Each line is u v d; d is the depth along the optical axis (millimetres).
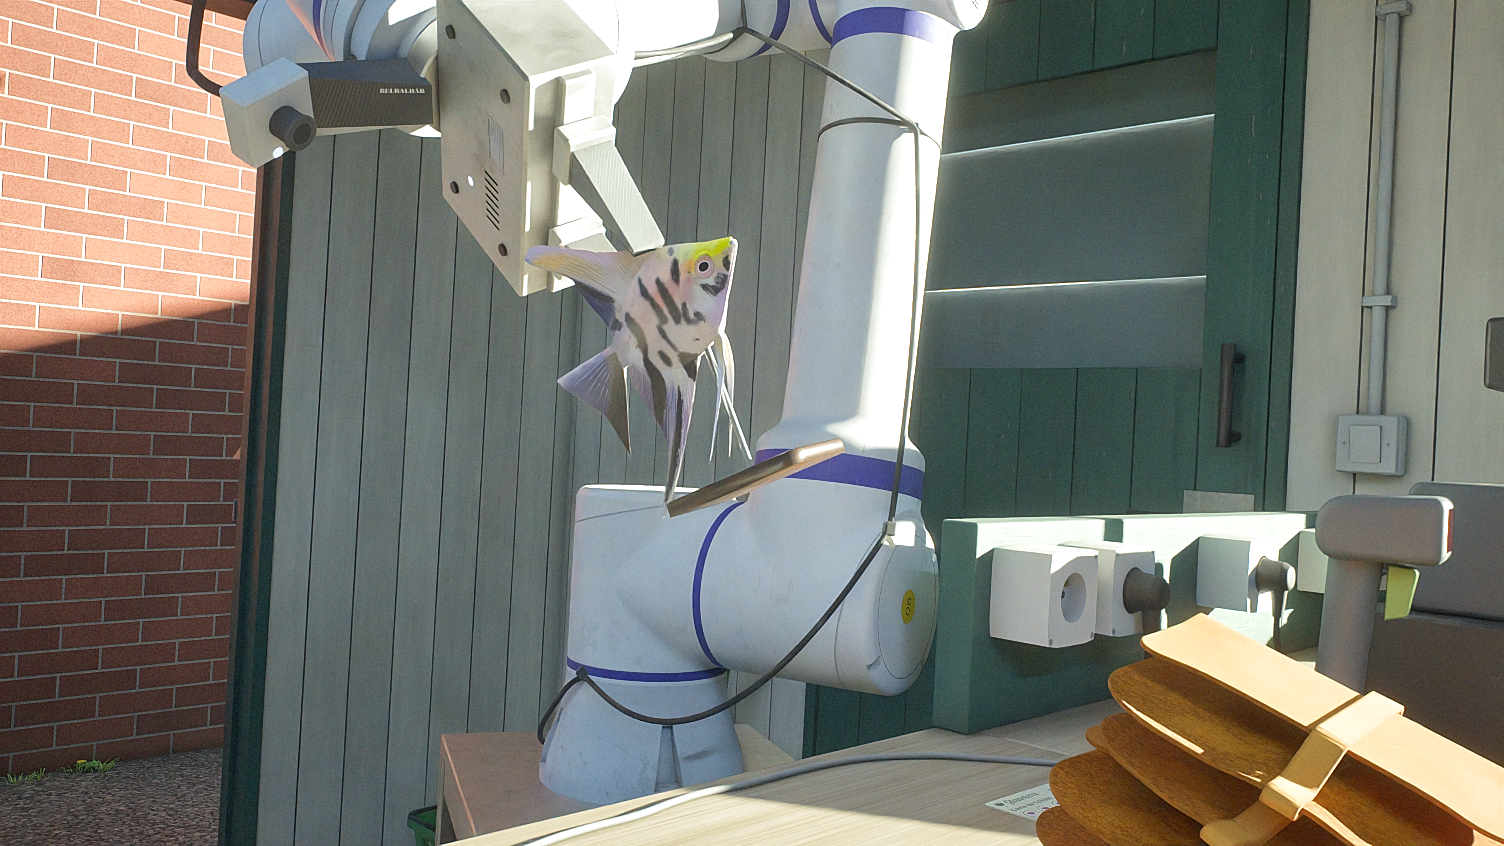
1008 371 2298
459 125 551
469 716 3043
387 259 2841
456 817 1140
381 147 2821
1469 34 1780
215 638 4003
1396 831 410
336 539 2770
